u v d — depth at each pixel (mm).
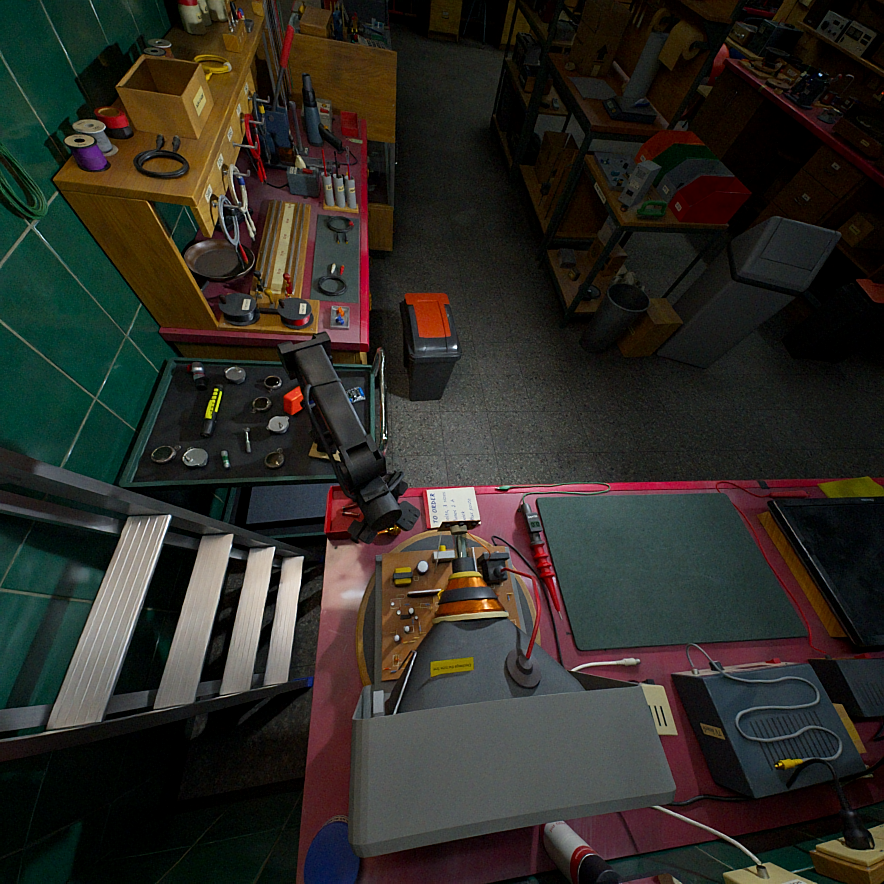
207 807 1098
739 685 735
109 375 872
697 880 589
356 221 1471
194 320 1047
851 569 918
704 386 2462
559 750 416
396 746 398
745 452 2207
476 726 415
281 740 1276
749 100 3284
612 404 2281
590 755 418
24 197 689
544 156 3182
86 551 806
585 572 891
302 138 1743
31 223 703
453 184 3466
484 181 3571
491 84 4848
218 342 1097
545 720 427
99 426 839
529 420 2131
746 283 2043
